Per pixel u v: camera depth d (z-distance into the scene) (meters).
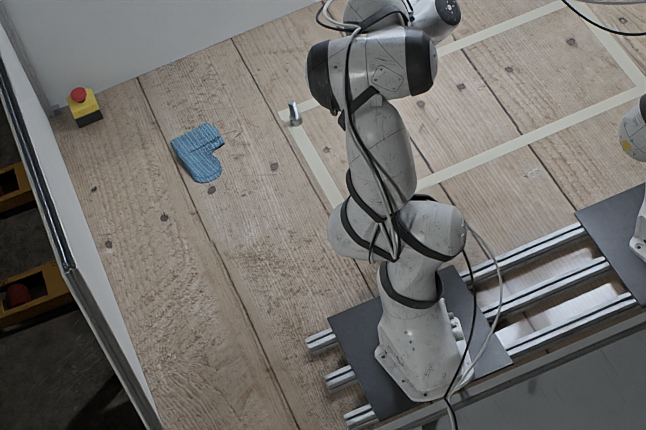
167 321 2.728
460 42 3.038
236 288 2.742
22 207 4.360
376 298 2.604
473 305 2.546
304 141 2.953
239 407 2.564
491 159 2.807
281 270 2.746
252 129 3.010
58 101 3.171
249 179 2.919
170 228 2.881
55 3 2.959
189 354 2.666
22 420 3.838
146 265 2.832
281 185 2.889
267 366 2.608
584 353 2.555
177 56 3.197
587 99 2.852
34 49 3.033
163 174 2.984
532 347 2.474
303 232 2.795
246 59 3.156
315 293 2.691
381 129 1.988
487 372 2.449
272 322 2.670
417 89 1.997
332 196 2.838
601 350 3.290
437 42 2.409
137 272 2.825
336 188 2.849
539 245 2.613
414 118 2.925
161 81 3.172
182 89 3.140
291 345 2.626
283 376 2.585
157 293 2.779
